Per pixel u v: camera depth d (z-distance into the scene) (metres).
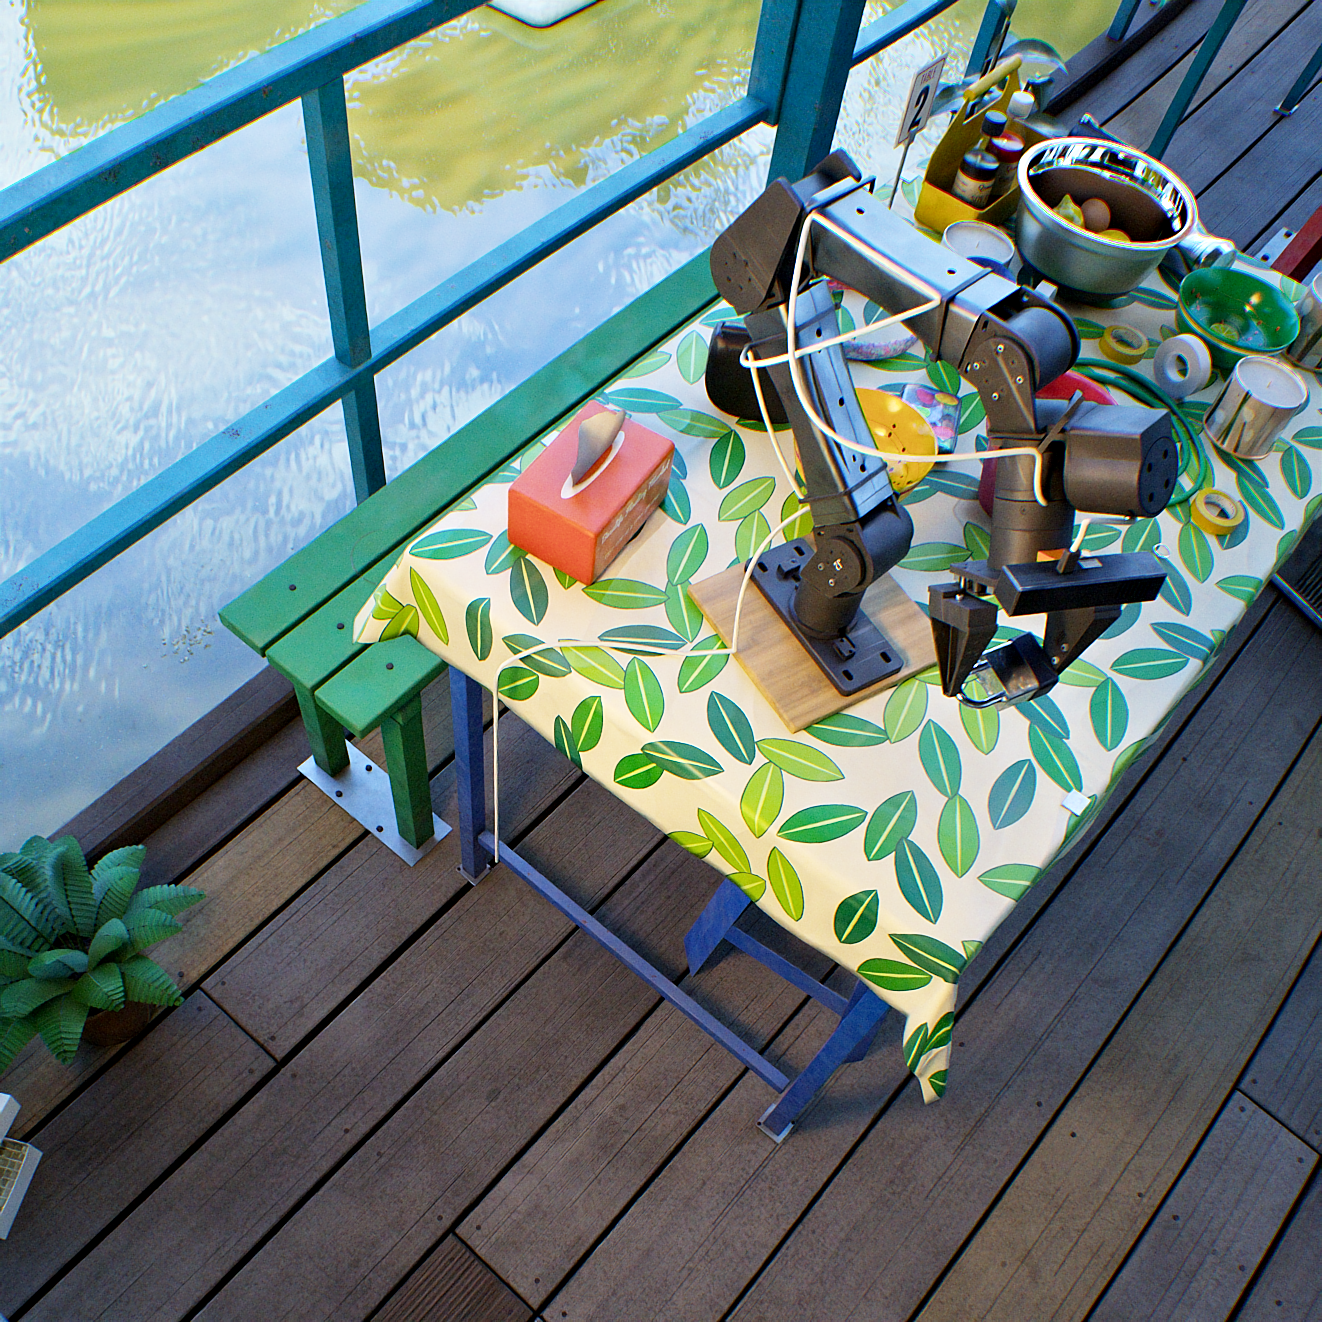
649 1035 1.777
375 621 1.285
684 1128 1.717
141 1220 1.633
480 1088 1.731
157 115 1.155
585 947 1.838
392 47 1.281
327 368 1.609
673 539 1.229
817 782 1.105
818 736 1.128
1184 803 1.996
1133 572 0.834
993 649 0.973
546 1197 1.666
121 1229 1.627
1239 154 2.875
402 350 1.654
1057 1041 1.800
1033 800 1.105
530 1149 1.695
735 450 1.287
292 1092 1.719
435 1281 1.610
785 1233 1.659
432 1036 1.764
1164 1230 1.679
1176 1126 1.748
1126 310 1.429
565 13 3.875
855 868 1.067
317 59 1.217
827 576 1.076
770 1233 1.656
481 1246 1.634
